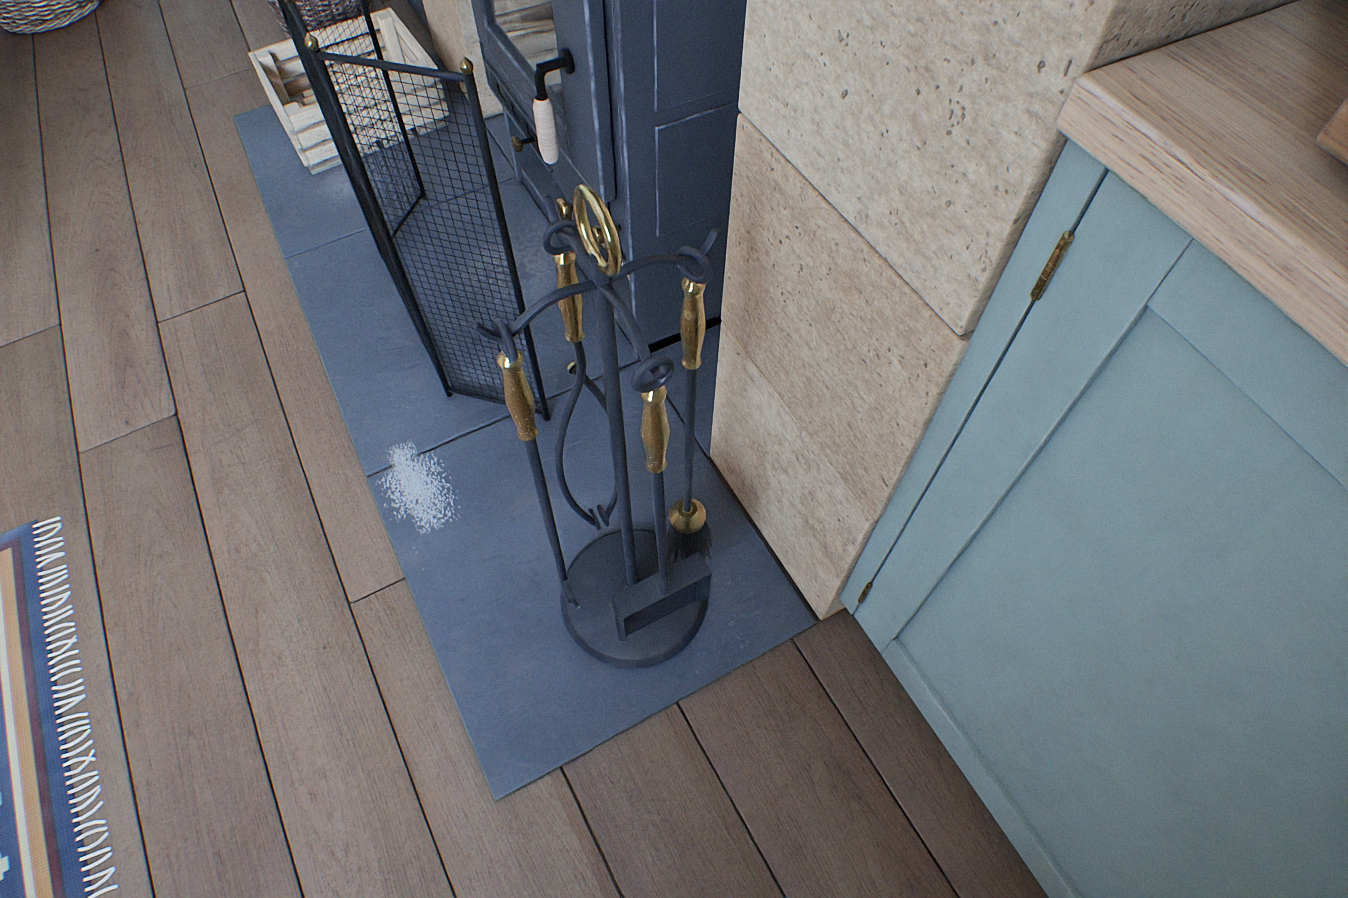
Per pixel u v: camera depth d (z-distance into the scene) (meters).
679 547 0.951
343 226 1.398
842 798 0.901
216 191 1.460
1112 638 0.532
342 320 1.278
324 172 1.479
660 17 0.785
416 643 0.995
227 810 0.883
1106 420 0.458
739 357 0.882
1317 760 0.412
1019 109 0.398
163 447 1.150
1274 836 0.463
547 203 0.566
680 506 0.896
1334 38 0.375
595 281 0.522
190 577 1.039
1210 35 0.372
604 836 0.877
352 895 0.840
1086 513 0.506
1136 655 0.516
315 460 1.140
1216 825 0.508
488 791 0.901
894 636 0.845
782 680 0.975
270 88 1.413
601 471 1.128
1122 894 0.649
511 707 0.948
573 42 0.835
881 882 0.853
